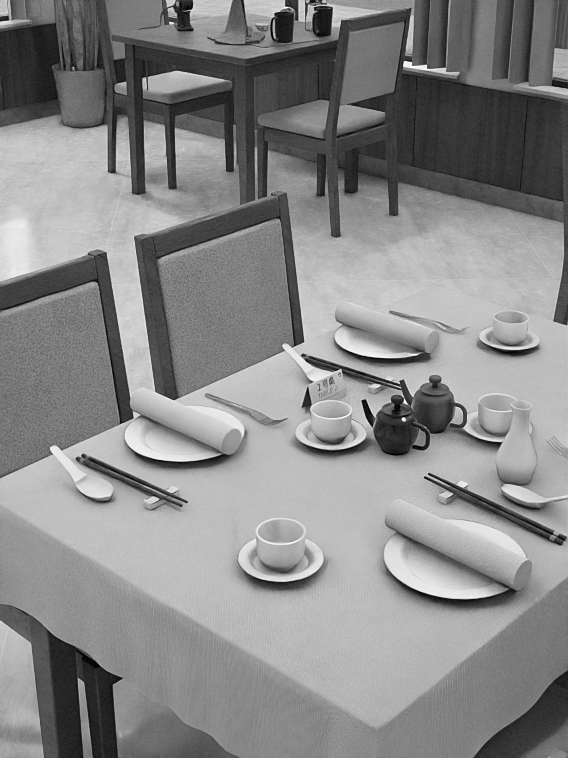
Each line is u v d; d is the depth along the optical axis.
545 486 1.931
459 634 1.591
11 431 2.322
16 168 6.296
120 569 1.725
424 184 5.974
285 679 1.520
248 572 1.686
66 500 1.893
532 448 1.917
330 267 4.980
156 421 2.075
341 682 1.505
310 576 1.710
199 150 6.608
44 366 2.352
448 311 2.582
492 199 5.730
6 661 2.720
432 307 2.602
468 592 1.646
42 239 5.292
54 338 2.357
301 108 5.505
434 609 1.640
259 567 1.716
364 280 4.847
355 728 1.454
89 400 2.443
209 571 1.720
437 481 1.910
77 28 6.829
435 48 5.602
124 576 1.709
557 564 1.736
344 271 4.938
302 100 6.340
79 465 1.991
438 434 2.088
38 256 5.098
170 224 5.475
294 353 2.296
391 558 1.719
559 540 1.778
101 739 2.129
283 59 5.298
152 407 2.066
